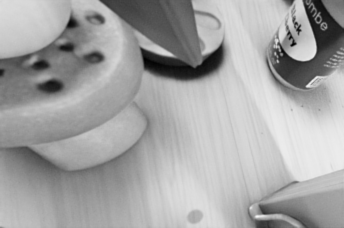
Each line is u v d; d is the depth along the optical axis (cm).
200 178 16.8
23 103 7.3
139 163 14.9
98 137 12.3
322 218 12.0
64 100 7.9
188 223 15.6
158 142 15.9
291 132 22.8
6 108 7.1
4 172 11.6
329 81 28.3
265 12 25.1
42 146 10.9
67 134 8.9
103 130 12.3
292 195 13.8
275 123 21.9
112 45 9.1
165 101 16.8
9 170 11.7
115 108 9.7
